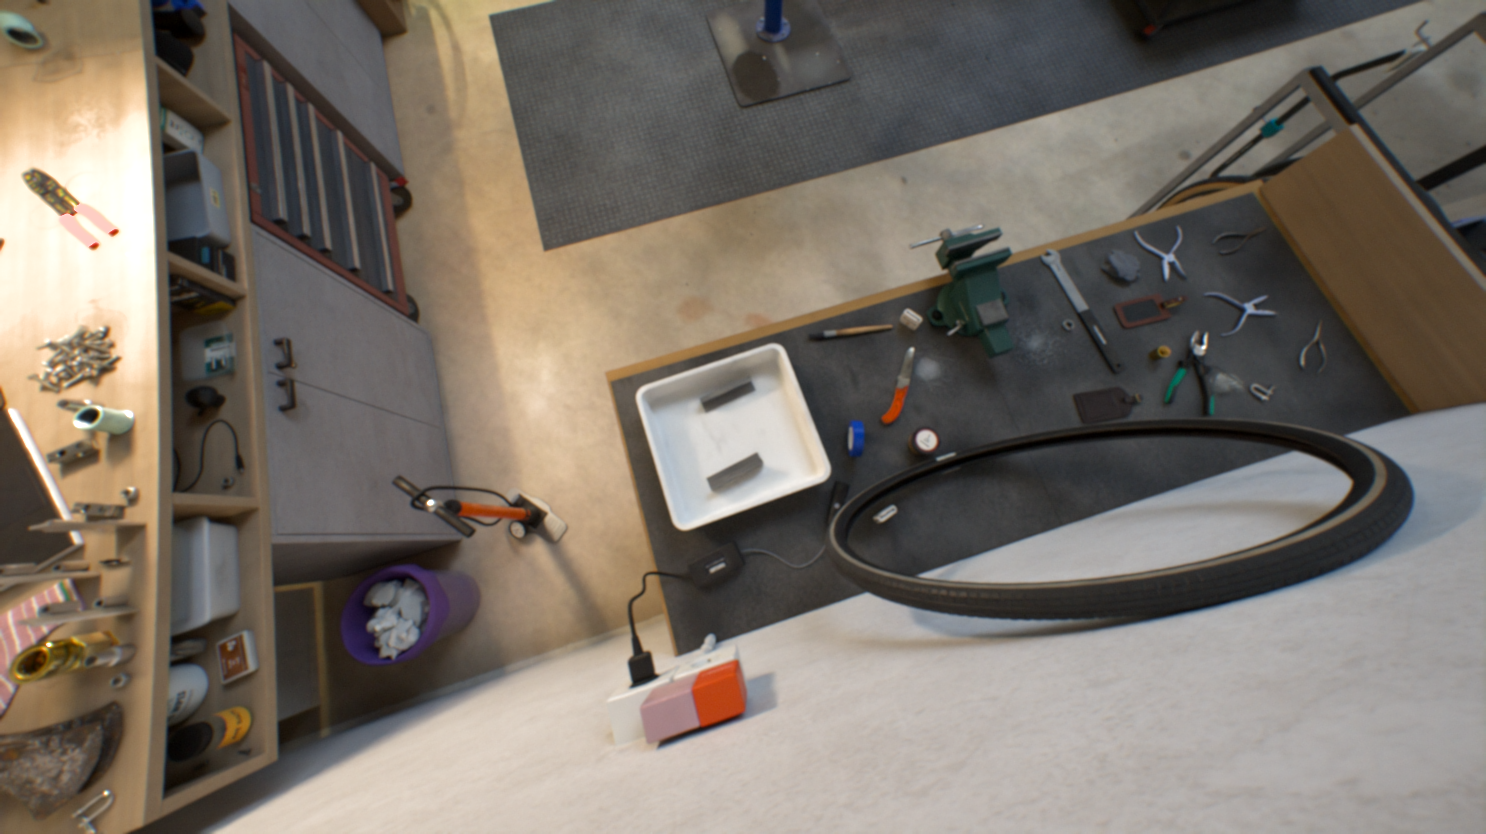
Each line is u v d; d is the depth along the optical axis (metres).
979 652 0.528
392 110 2.365
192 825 1.036
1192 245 1.290
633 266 2.216
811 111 2.432
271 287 1.367
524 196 2.311
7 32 1.204
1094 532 0.944
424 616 1.601
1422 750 0.249
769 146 2.379
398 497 1.597
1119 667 0.404
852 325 1.235
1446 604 0.365
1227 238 1.295
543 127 2.408
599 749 0.616
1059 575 0.725
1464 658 0.305
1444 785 0.229
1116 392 1.181
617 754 0.577
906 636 0.667
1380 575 0.433
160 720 0.880
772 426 1.164
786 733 0.481
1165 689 0.354
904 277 2.199
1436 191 2.297
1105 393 1.179
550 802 0.505
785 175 2.335
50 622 0.813
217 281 1.216
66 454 0.967
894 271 2.207
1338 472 0.833
